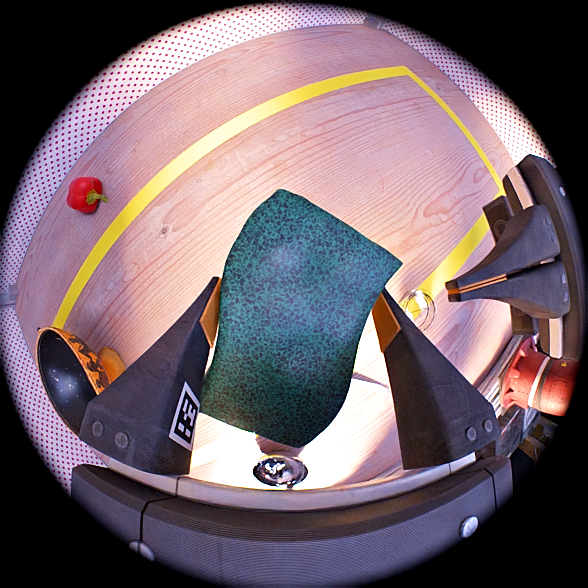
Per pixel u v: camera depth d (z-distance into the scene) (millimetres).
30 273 259
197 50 205
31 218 213
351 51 256
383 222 302
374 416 332
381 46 252
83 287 280
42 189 199
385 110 281
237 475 332
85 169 253
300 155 285
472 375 343
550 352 54
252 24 184
